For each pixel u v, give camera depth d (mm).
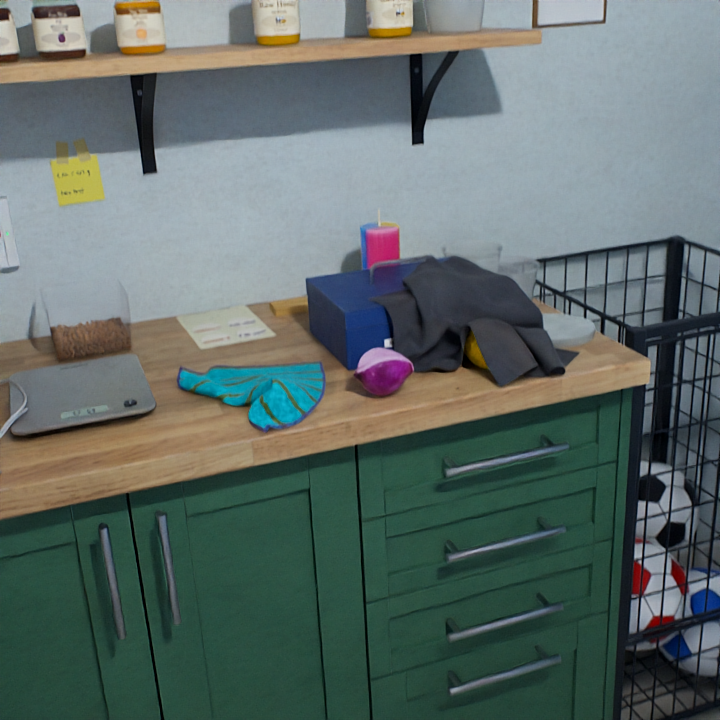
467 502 1402
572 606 1550
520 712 1601
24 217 1544
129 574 1243
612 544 1540
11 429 1214
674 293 2020
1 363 1500
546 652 1565
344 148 1695
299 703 1427
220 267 1688
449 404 1283
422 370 1374
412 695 1492
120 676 1291
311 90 1639
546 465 1431
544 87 1794
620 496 1506
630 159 1915
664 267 2037
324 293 1450
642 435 1555
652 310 2028
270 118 1631
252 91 1605
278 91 1620
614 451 1469
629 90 1861
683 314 2008
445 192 1795
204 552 1281
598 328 2030
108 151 1555
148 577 1255
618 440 1469
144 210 1608
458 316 1408
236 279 1706
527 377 1337
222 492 1251
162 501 1225
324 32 1614
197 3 1527
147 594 1263
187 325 1629
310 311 1539
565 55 1787
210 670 1349
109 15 1488
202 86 1573
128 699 1308
